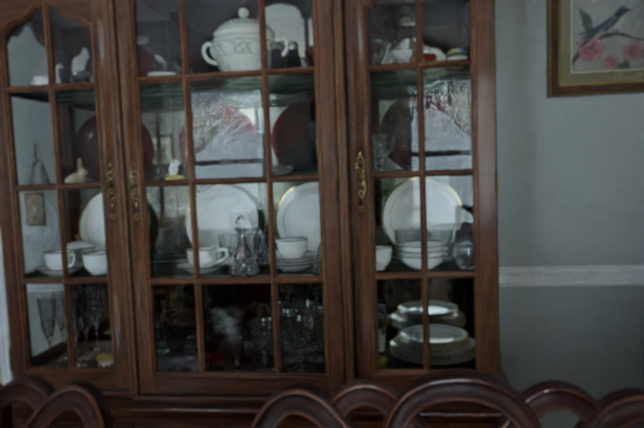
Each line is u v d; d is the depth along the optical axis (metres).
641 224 1.885
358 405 0.749
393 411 0.741
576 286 1.926
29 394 0.813
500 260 1.950
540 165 1.908
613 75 1.844
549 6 1.832
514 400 0.727
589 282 1.910
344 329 1.568
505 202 1.932
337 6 1.496
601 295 1.919
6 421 0.816
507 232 1.939
